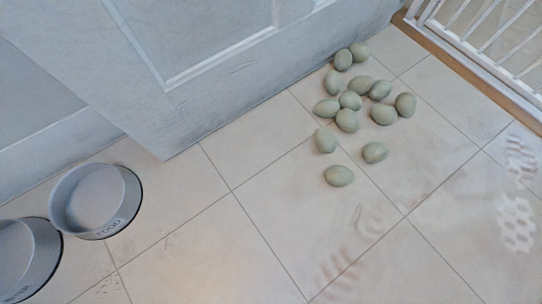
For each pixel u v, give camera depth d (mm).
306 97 732
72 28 294
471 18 860
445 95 736
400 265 554
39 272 519
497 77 762
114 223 552
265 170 643
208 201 611
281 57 600
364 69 774
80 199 607
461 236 579
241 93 615
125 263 556
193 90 501
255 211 602
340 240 576
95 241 574
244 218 595
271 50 555
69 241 575
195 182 630
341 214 599
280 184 629
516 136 682
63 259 560
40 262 520
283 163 651
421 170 643
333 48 724
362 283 540
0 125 480
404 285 539
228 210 603
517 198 613
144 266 554
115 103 411
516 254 564
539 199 613
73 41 305
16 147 528
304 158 656
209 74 494
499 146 670
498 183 629
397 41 821
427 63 784
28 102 479
